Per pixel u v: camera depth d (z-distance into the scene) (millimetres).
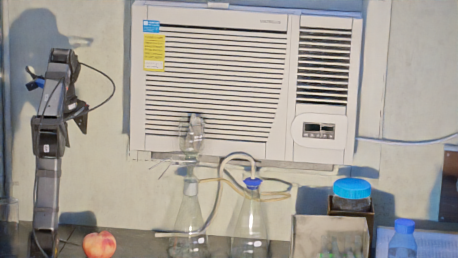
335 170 3659
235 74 3499
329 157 3538
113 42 3637
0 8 3632
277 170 3680
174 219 3779
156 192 3760
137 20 3485
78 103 3561
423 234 3543
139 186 3760
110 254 3541
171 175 3738
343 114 3497
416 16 3513
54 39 3655
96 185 3775
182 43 3490
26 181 3798
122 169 3750
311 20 3429
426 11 3506
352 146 3521
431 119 3596
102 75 3671
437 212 3665
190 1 3561
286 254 3653
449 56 3536
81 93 3695
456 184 3580
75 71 3529
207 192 3741
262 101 3513
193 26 3490
